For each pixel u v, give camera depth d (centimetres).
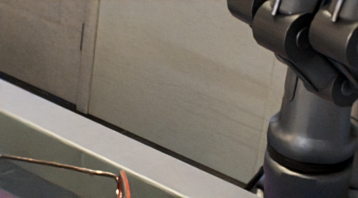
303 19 35.0
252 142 289.3
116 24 312.7
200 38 293.1
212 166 300.6
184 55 298.2
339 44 33.6
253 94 285.5
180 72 300.6
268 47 36.0
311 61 36.4
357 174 89.4
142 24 306.0
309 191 80.0
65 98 334.3
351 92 37.8
